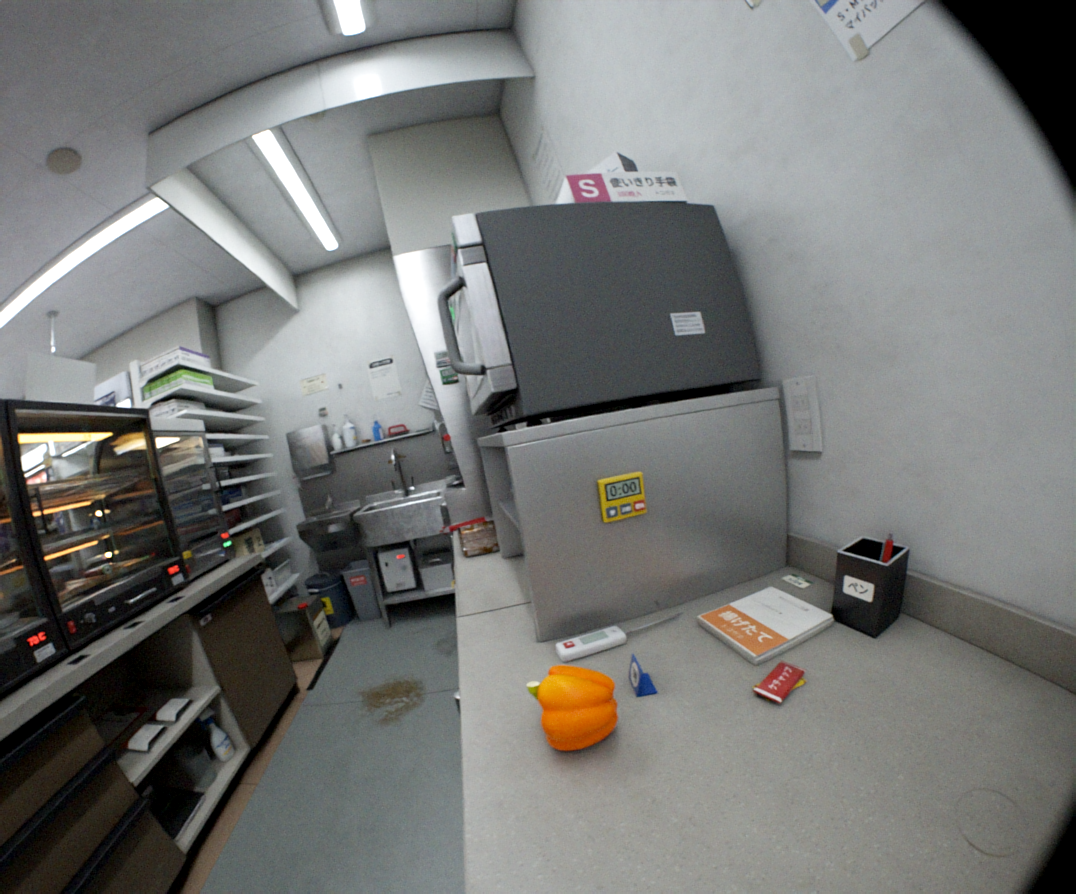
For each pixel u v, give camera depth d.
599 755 0.306
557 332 0.494
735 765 0.234
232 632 1.387
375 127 1.255
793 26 0.143
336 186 1.630
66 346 2.070
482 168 1.321
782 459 0.490
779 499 0.501
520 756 0.334
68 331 1.906
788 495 0.513
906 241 0.185
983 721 0.104
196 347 2.343
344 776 1.190
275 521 2.804
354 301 2.537
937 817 0.082
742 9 0.181
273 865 0.800
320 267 2.496
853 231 0.249
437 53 0.810
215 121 0.858
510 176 1.324
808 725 0.231
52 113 0.525
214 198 1.381
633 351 0.494
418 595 2.412
